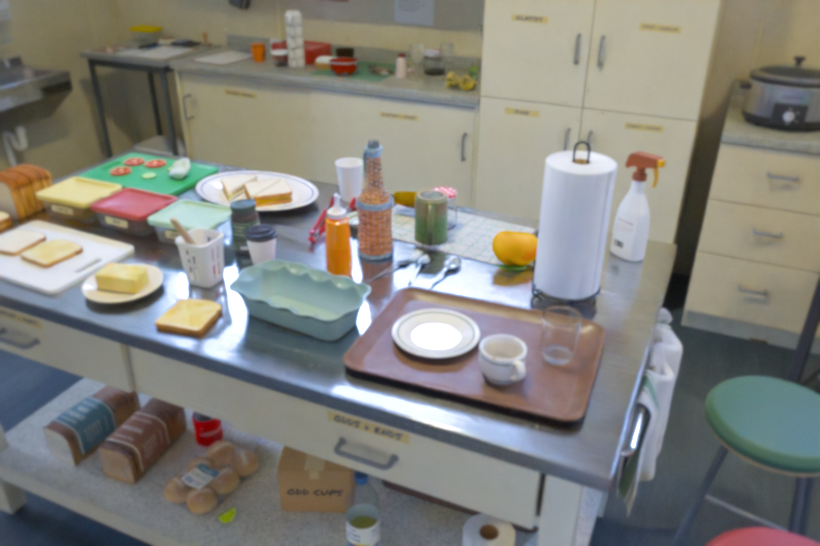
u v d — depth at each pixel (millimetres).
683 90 2721
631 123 2855
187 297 1566
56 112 4134
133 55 3817
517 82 2976
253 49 3660
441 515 1876
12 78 3725
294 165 3725
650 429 1406
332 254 1607
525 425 1196
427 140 3314
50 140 4134
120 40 4435
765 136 2611
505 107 3045
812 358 2927
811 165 2588
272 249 1689
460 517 1870
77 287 1603
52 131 4135
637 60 2743
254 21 3976
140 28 4165
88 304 1538
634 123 2850
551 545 1274
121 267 1588
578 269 1467
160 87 4465
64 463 2039
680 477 2330
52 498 2022
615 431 1183
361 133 3446
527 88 2970
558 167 1399
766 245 2777
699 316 3097
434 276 1655
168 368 1521
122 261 1716
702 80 2678
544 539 1275
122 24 4374
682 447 2456
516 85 2984
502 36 2919
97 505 1921
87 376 1630
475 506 1286
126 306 1531
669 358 1564
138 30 4133
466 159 3273
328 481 1827
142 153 2416
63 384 2755
